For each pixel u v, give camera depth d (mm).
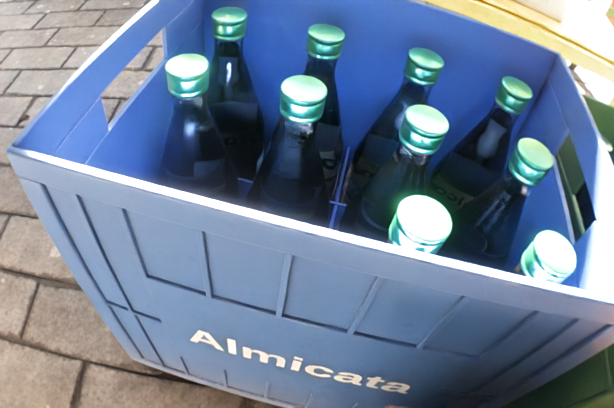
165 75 353
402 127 286
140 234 213
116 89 732
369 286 200
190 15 365
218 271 223
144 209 188
